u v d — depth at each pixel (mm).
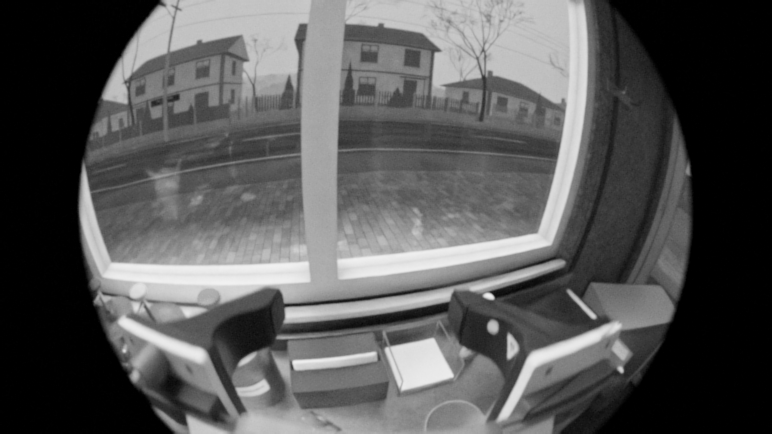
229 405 50
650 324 629
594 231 802
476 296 116
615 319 734
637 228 1058
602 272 1038
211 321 77
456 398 444
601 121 576
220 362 54
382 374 419
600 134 596
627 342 710
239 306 94
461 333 109
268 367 369
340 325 601
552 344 57
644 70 559
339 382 394
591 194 693
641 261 1107
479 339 101
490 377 488
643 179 851
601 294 899
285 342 515
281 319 115
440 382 483
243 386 323
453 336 612
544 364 51
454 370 515
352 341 486
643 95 612
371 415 405
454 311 119
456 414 405
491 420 63
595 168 648
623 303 812
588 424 762
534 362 52
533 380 52
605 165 655
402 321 596
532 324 84
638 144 712
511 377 60
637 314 719
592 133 590
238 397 57
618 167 702
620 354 443
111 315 249
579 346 52
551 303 708
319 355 444
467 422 384
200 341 52
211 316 81
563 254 773
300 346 456
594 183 676
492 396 438
